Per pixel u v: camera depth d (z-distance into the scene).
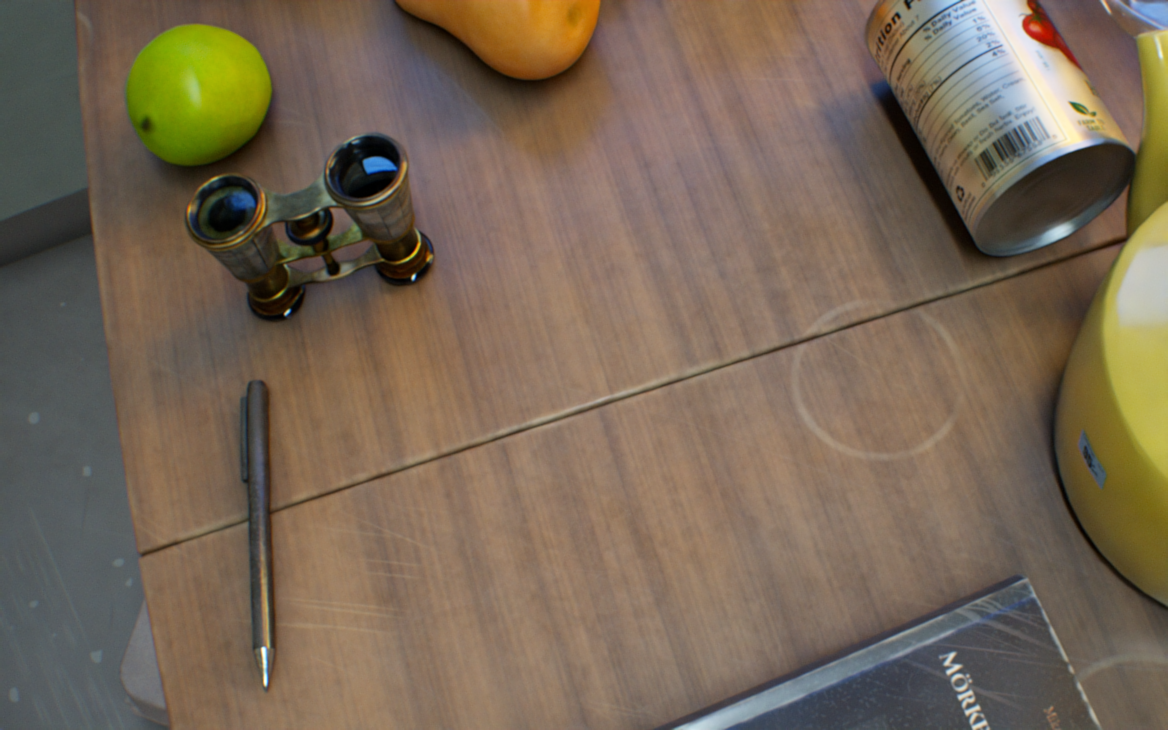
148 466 0.598
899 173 0.649
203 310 0.628
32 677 1.494
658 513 0.587
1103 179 0.601
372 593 0.575
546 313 0.624
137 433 0.604
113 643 1.510
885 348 0.614
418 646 0.566
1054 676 0.528
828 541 0.581
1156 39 0.538
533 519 0.586
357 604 0.573
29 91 1.460
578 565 0.578
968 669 0.530
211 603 0.573
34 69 1.434
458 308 0.625
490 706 0.556
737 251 0.634
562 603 0.572
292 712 0.555
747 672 0.560
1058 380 0.607
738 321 0.621
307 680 0.560
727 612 0.570
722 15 0.687
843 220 0.640
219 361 0.617
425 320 0.623
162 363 0.618
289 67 0.681
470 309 0.625
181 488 0.594
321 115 0.669
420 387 0.611
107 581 1.539
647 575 0.576
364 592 0.575
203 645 0.566
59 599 1.530
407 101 0.670
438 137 0.662
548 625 0.569
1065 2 0.689
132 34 0.694
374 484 0.593
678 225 0.640
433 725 0.553
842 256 0.633
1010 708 0.524
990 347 0.614
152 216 0.649
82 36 0.695
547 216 0.643
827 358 0.613
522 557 0.580
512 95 0.670
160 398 0.611
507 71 0.645
